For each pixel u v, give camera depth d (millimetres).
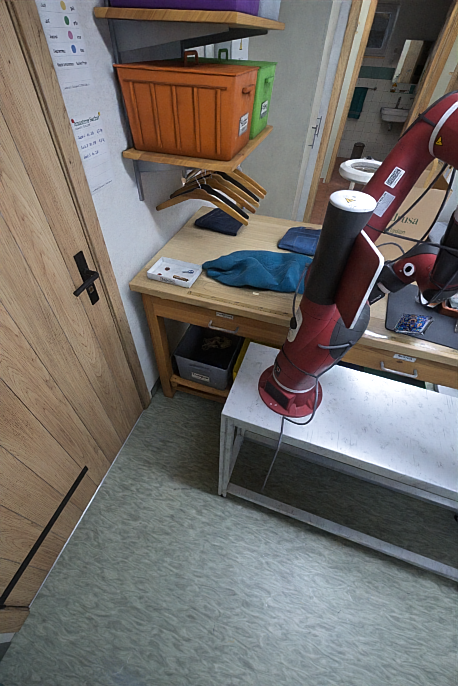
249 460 1632
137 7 792
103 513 1429
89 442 1320
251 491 1392
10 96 664
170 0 763
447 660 1127
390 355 1091
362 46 3651
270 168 2470
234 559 1321
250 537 1381
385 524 1438
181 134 972
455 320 1131
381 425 885
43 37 689
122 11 779
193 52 937
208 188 1279
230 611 1202
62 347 1014
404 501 1513
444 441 856
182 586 1251
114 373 1383
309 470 1605
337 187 4696
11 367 838
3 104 655
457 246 650
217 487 1529
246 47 1726
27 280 820
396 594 1257
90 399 1247
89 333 1135
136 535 1372
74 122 838
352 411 915
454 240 646
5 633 1085
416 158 623
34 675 1066
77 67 804
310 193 3342
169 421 1778
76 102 830
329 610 1214
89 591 1230
